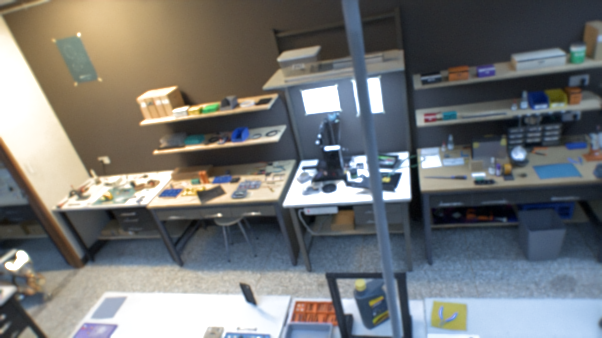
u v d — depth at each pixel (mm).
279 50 3105
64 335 3309
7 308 2780
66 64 3603
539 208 3030
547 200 2627
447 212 3412
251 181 3404
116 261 4114
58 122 3984
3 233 4644
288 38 3057
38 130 3760
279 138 3549
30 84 3711
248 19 3042
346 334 1781
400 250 3365
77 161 4178
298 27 2996
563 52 2536
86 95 3744
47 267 4289
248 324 2020
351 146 3446
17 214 3938
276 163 3645
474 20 2719
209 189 3469
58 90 3781
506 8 2639
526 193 2632
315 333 1904
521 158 2699
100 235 4325
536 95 2809
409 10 2773
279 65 3141
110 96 3692
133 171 4139
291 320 1996
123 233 4225
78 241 4041
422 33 2836
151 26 3236
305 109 3349
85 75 3624
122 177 4132
